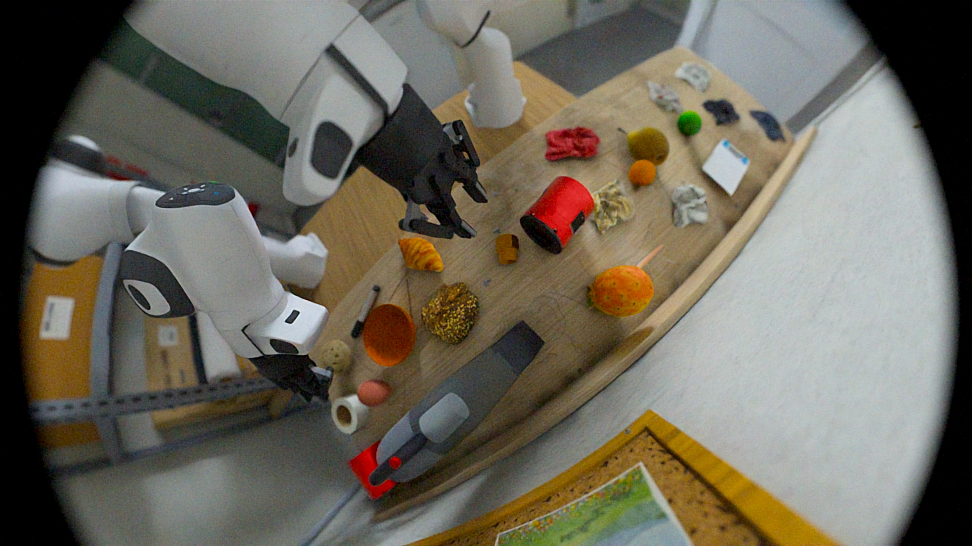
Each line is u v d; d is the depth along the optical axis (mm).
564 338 373
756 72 478
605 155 378
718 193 320
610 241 367
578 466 165
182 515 247
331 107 83
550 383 371
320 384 274
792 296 111
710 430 107
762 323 128
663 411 161
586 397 293
